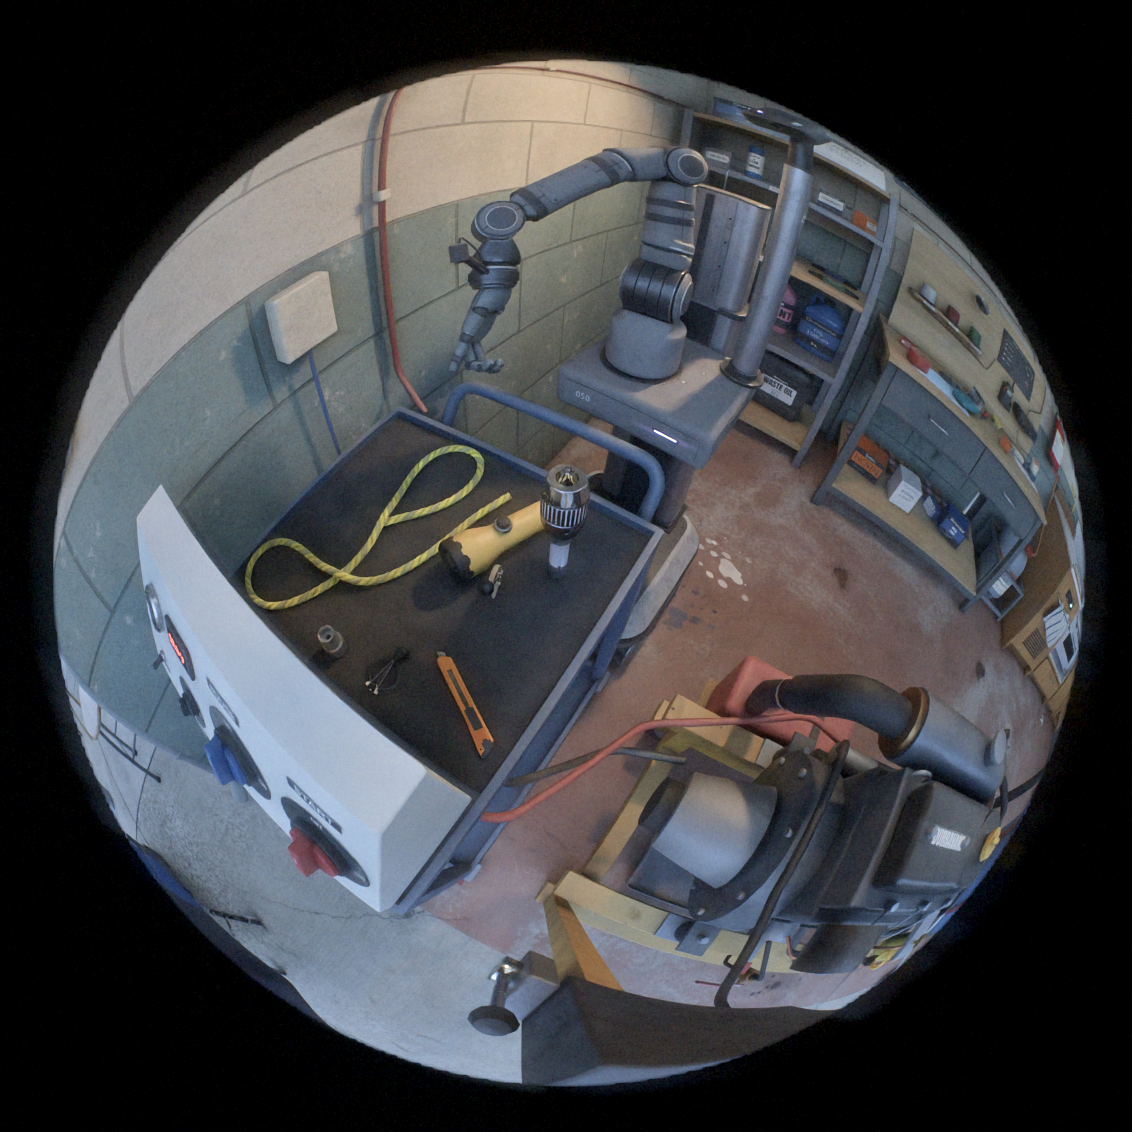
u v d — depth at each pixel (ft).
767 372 5.837
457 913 3.092
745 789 2.130
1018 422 3.261
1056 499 3.169
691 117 2.554
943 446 3.876
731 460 6.159
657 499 2.310
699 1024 0.531
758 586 5.107
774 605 4.991
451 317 2.781
